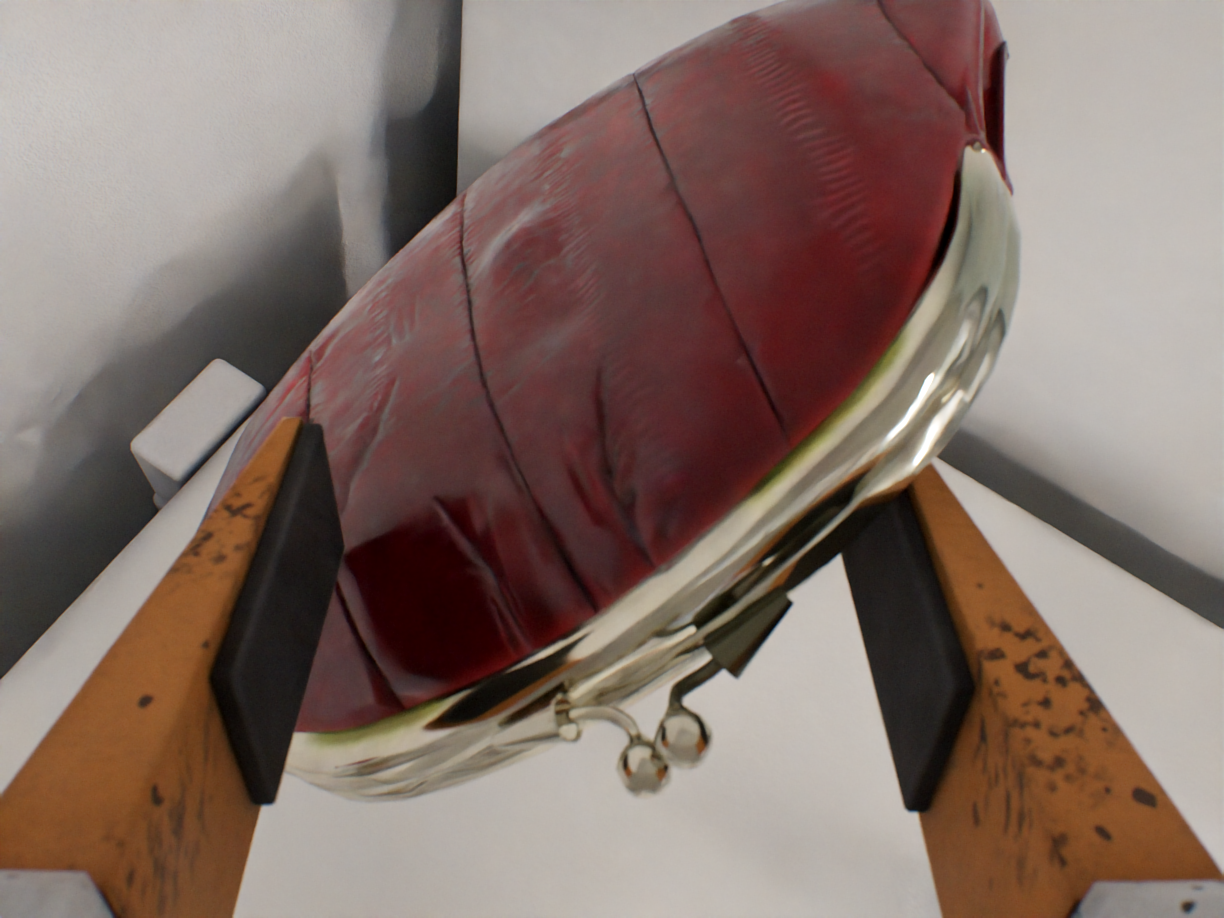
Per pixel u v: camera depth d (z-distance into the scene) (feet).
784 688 1.348
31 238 1.306
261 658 0.276
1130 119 1.161
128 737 0.229
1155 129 1.154
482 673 0.332
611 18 1.460
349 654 0.357
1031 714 0.241
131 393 1.698
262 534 0.295
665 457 0.316
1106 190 1.244
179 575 0.273
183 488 1.371
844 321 0.312
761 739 1.312
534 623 0.324
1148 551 1.682
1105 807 0.220
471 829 1.211
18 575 1.691
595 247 0.369
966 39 0.366
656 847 1.233
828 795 1.291
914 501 0.310
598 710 0.302
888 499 0.303
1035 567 1.487
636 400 0.325
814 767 1.305
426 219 2.366
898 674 0.301
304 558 0.317
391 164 2.067
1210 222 1.200
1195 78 1.088
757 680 1.347
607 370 0.335
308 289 2.048
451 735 0.327
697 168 0.362
